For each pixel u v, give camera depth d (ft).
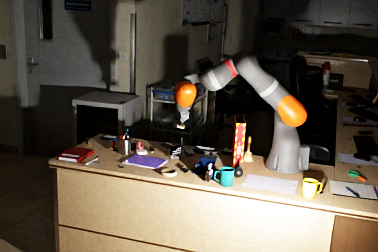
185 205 8.712
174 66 18.631
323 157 10.520
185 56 19.833
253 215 8.364
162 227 8.977
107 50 15.363
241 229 8.502
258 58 27.035
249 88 25.499
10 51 16.044
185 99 8.911
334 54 19.209
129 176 8.790
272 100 8.897
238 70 8.548
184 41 19.448
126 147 9.762
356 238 7.922
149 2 15.407
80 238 9.615
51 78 16.244
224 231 8.613
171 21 17.646
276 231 8.313
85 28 15.394
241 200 8.358
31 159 16.693
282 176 9.074
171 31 17.785
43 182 14.725
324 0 26.009
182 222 8.822
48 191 14.076
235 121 9.161
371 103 16.316
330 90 18.378
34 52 16.180
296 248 8.283
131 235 9.231
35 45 16.099
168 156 9.883
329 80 20.093
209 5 22.264
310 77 19.434
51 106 16.530
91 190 9.237
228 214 8.502
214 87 8.803
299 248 8.267
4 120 16.847
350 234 7.935
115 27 14.677
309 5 26.304
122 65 14.962
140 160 9.448
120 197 9.082
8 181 14.652
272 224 8.301
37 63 16.255
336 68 20.023
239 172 8.780
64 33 15.662
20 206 12.989
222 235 8.646
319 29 27.209
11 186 14.288
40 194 13.839
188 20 19.470
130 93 15.122
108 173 8.908
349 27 27.051
